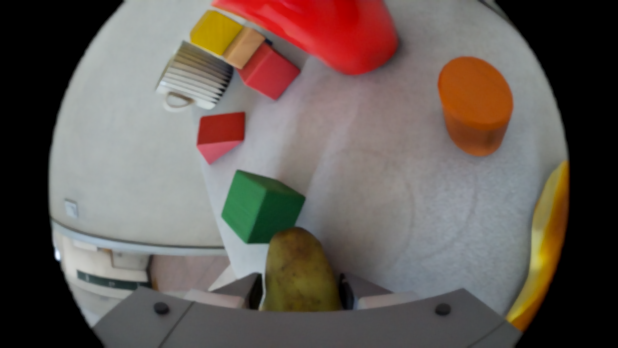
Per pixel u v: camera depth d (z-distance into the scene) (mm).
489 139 69
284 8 79
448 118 82
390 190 124
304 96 181
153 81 364
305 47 120
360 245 129
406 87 125
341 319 60
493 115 59
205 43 160
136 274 3050
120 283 2577
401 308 63
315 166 161
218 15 144
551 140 52
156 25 263
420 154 115
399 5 133
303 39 108
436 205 105
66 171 281
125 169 465
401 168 122
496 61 81
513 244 71
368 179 134
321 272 105
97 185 417
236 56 169
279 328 55
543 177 60
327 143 158
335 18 89
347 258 133
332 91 163
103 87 270
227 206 153
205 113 318
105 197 463
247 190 141
